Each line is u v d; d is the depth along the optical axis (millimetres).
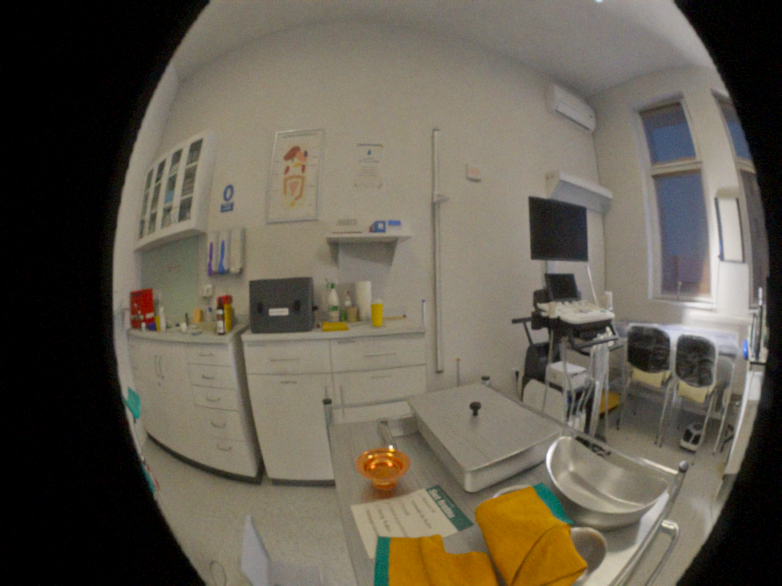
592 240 3063
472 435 461
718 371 1316
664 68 1538
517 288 2631
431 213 2292
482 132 2447
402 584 211
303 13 1524
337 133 1969
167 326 1212
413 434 572
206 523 674
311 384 1535
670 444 1452
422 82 2209
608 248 3114
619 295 2970
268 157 1757
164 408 942
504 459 388
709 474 709
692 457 1088
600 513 232
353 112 2004
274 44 1612
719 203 1285
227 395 1261
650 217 2545
